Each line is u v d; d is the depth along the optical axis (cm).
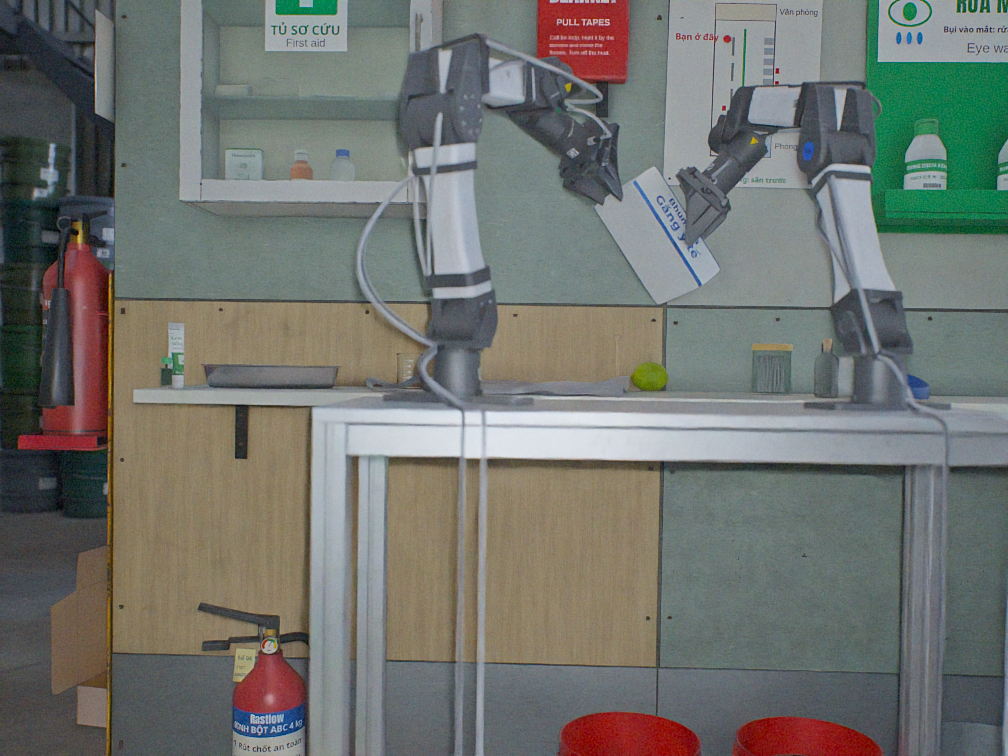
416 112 118.5
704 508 188.1
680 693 189.2
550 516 189.2
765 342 186.8
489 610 190.1
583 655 189.6
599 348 188.0
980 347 185.4
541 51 182.9
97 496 532.5
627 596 189.0
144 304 190.9
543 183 187.5
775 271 186.4
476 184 188.0
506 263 188.2
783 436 107.1
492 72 127.1
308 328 189.9
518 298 188.3
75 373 188.4
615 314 187.7
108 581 192.0
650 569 188.7
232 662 192.1
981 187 183.5
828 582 187.6
